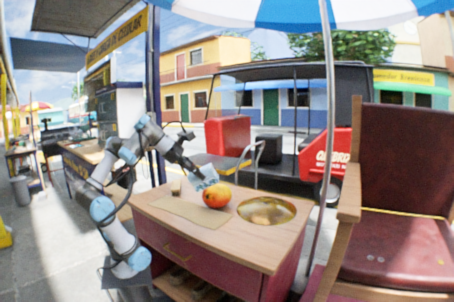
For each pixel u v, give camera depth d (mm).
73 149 1725
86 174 1535
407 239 501
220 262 661
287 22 1682
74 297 938
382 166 717
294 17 1606
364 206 789
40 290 880
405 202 653
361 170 783
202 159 2213
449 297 214
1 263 943
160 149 664
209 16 1533
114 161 640
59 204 2311
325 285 498
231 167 1890
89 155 1436
